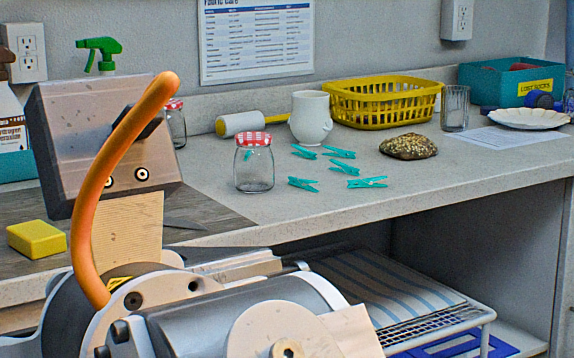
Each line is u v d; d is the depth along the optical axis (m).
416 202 1.504
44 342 0.284
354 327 0.210
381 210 1.463
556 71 2.227
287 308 0.201
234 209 1.415
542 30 2.473
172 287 0.257
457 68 2.299
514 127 1.964
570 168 1.715
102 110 0.277
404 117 1.976
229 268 0.343
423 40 2.236
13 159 1.551
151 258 0.285
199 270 0.344
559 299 1.862
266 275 0.348
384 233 2.330
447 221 2.131
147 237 0.282
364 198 1.469
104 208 0.272
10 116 1.582
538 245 1.886
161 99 0.243
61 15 1.703
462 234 2.092
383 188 1.524
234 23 1.913
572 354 1.931
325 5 2.041
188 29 1.861
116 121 0.271
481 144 1.826
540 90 2.091
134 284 0.252
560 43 2.529
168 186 0.281
